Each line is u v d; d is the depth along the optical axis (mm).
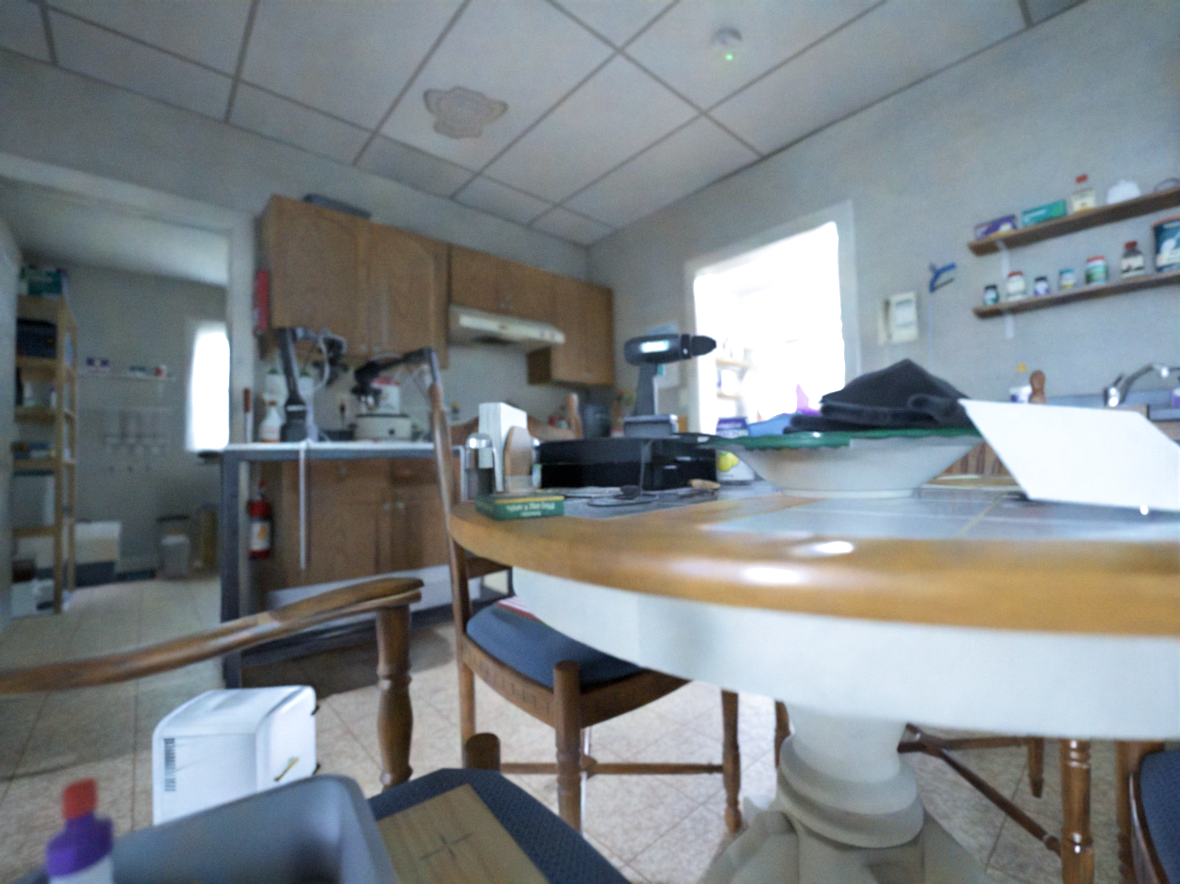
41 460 2807
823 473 556
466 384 3380
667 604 377
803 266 4396
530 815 457
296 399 1893
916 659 297
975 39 2120
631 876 967
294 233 2443
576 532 361
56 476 2843
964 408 439
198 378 4356
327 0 1873
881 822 638
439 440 1138
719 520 408
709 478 970
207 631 421
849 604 243
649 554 300
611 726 1522
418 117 2537
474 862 374
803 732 700
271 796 372
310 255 2486
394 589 523
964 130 2235
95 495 3882
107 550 3591
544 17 1977
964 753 1327
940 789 1189
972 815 1098
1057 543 270
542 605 504
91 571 3540
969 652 289
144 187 2310
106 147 2226
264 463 2470
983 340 2185
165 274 4178
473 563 1149
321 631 1793
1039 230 1941
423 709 1654
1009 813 920
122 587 3452
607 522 414
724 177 3161
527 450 813
